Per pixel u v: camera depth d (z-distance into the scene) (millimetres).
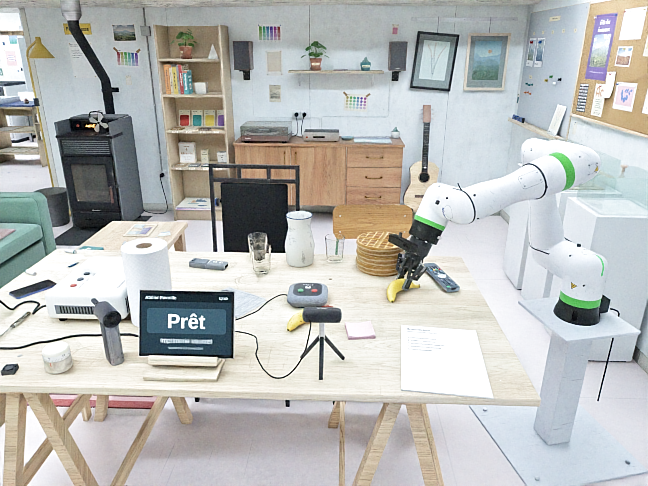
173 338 1257
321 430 2098
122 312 1442
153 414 1829
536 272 2968
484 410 2191
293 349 1343
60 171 4803
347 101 4467
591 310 1778
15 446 1384
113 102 4473
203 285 1701
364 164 4250
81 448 2001
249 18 4255
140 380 1216
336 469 1905
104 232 3095
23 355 1313
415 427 1308
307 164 4268
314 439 2050
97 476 1871
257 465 1922
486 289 3326
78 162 4103
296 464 1927
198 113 4536
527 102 4105
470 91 4398
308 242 1821
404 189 4736
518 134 4341
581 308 1779
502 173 4646
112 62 4426
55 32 4355
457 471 1897
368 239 1805
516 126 4394
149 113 4574
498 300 3182
